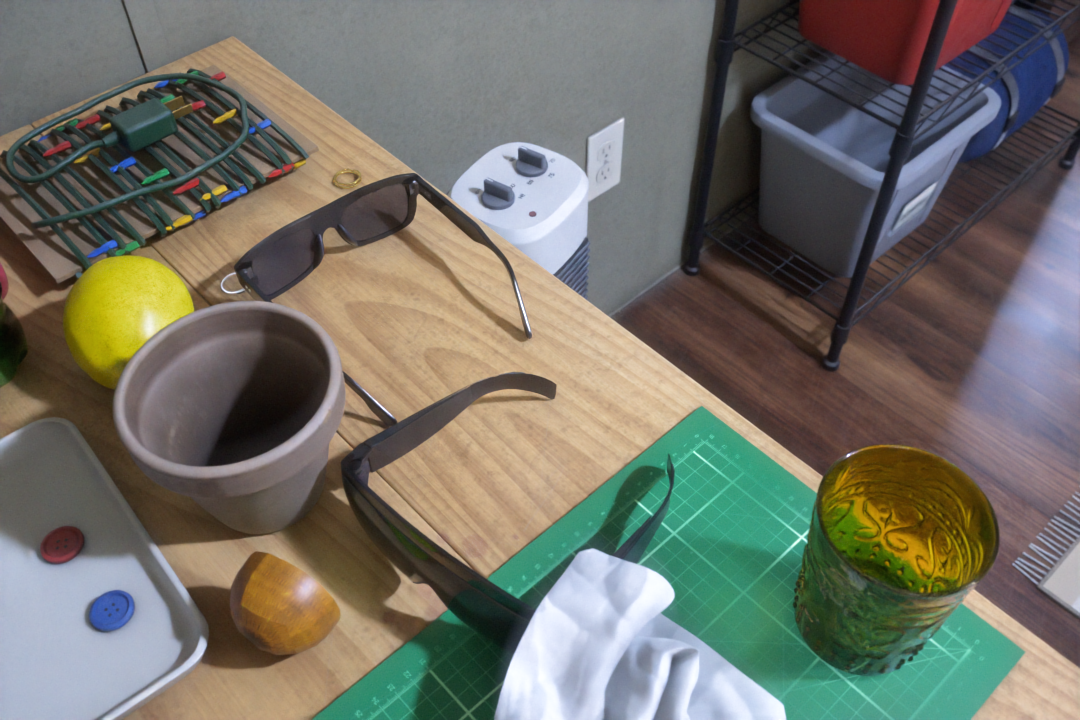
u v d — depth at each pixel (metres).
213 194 0.726
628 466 0.598
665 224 1.679
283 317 0.549
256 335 0.562
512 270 0.662
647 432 0.618
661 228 1.677
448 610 0.538
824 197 1.554
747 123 1.678
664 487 0.588
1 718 0.500
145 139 0.734
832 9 1.375
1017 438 1.557
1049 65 1.751
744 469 0.596
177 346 0.546
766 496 0.584
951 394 1.613
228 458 0.593
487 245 0.678
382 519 0.524
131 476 0.598
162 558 0.544
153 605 0.539
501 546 0.566
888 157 1.749
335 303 0.689
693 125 1.562
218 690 0.513
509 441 0.614
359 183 0.770
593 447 0.611
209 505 0.530
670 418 0.625
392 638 0.531
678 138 1.553
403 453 0.582
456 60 1.132
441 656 0.521
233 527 0.562
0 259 0.718
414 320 0.679
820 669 0.516
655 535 0.567
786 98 1.597
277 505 0.537
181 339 0.546
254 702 0.509
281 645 0.495
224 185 0.730
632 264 1.678
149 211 0.707
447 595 0.512
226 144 0.754
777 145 1.564
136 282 0.605
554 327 0.674
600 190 1.474
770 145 1.576
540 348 0.662
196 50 0.902
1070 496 1.488
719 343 1.685
